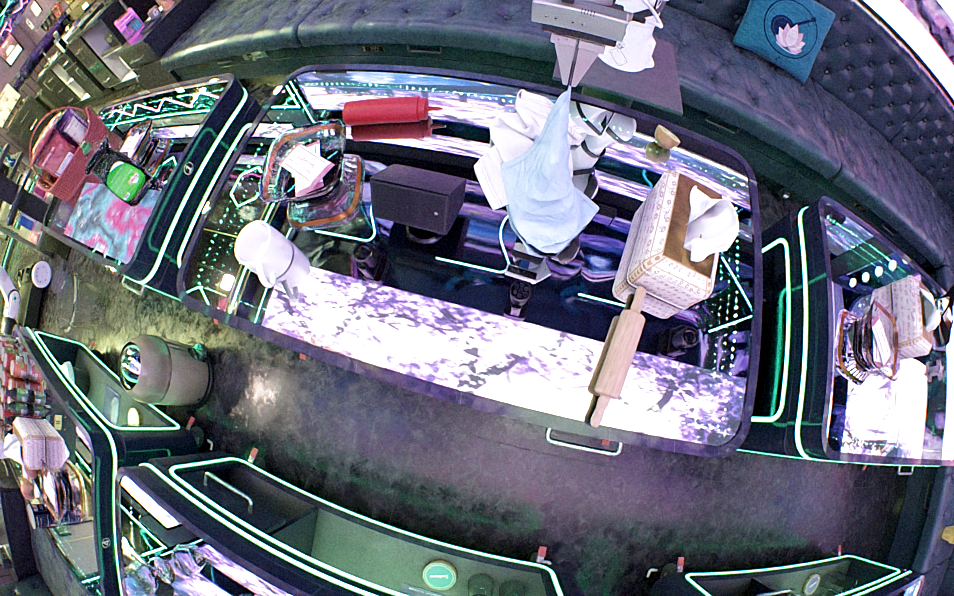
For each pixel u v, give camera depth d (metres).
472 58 1.180
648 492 1.061
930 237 0.885
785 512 1.018
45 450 0.447
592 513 1.046
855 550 0.928
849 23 0.686
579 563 1.003
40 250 1.105
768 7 0.818
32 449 0.385
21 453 0.340
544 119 0.651
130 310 1.174
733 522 1.022
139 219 0.625
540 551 0.938
